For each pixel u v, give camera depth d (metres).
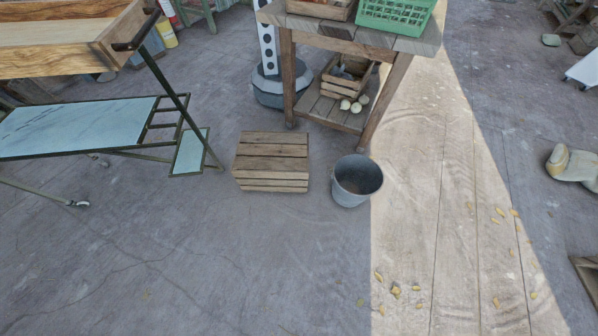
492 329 0.831
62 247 1.017
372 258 0.988
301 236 1.050
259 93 1.538
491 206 1.148
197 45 2.288
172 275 0.945
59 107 0.882
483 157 1.353
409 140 1.442
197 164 1.002
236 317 0.854
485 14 2.835
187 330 0.829
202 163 1.004
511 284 0.924
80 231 1.064
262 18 0.832
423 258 0.988
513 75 1.932
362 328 0.833
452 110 1.634
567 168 1.222
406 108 1.648
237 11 2.898
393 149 1.394
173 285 0.921
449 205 1.151
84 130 0.800
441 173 1.282
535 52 2.196
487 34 2.458
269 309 0.868
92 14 0.640
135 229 1.071
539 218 1.107
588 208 1.141
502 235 1.053
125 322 0.844
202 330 0.829
